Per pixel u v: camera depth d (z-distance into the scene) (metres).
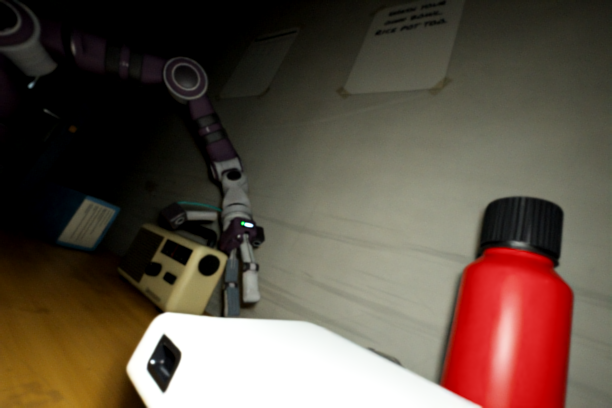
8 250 0.347
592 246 0.277
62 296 0.272
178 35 1.292
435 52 0.497
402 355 0.311
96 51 0.316
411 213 0.383
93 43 0.313
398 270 0.356
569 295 0.161
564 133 0.338
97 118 1.276
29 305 0.226
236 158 0.420
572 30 0.394
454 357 0.176
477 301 0.178
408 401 0.068
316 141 0.535
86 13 3.047
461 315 0.186
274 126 0.619
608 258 0.267
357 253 0.392
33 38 0.283
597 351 0.242
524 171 0.340
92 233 0.534
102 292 0.333
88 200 0.514
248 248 0.312
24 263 0.323
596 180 0.300
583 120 0.334
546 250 0.178
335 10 0.732
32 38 0.283
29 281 0.276
